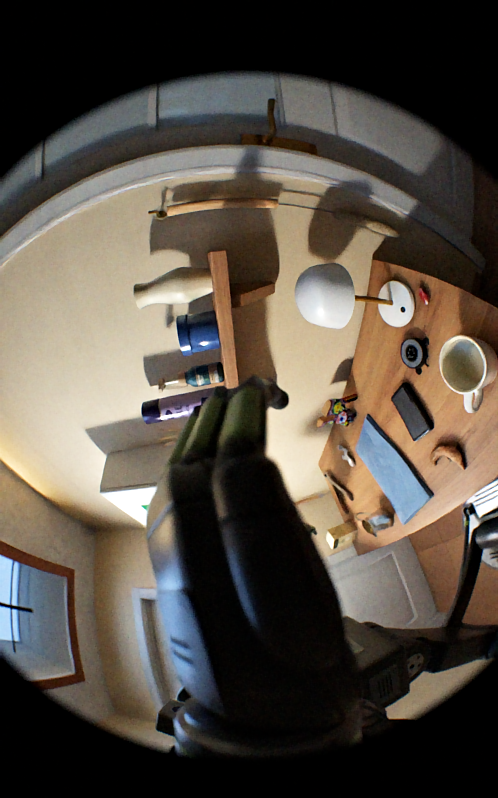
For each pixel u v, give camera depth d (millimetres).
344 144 151
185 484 55
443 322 232
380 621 704
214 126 117
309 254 344
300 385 611
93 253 237
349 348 547
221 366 398
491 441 171
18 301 212
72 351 360
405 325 330
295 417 710
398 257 346
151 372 470
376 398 492
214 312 330
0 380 299
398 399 392
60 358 358
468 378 205
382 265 323
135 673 428
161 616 843
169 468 63
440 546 775
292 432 768
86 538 1031
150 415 443
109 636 597
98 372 423
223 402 96
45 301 252
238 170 185
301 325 471
